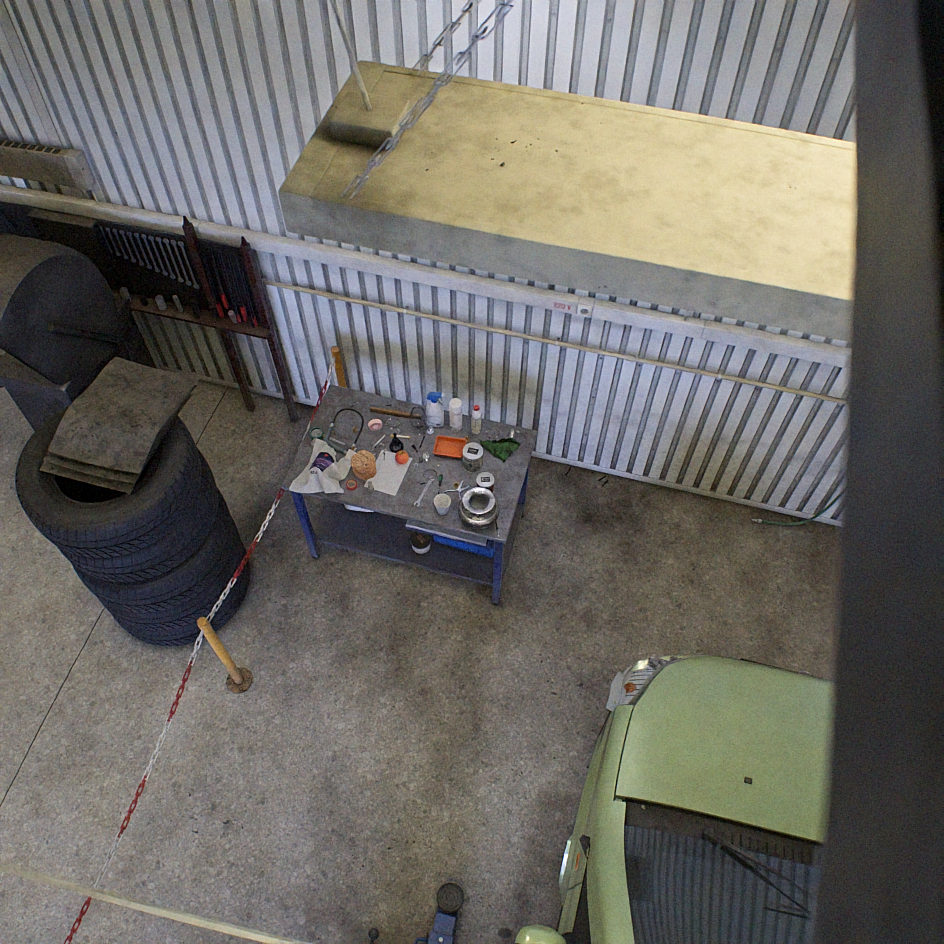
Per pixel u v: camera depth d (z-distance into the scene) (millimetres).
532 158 1532
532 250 1428
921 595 166
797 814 3275
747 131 1574
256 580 4874
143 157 4192
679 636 4674
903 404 203
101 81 3867
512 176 1505
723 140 1558
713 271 1368
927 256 208
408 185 1493
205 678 4559
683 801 3311
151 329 5405
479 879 4013
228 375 5558
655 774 3403
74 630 4713
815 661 4592
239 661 4609
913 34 262
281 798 4219
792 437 4538
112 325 4514
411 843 4102
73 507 3630
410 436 4417
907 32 271
